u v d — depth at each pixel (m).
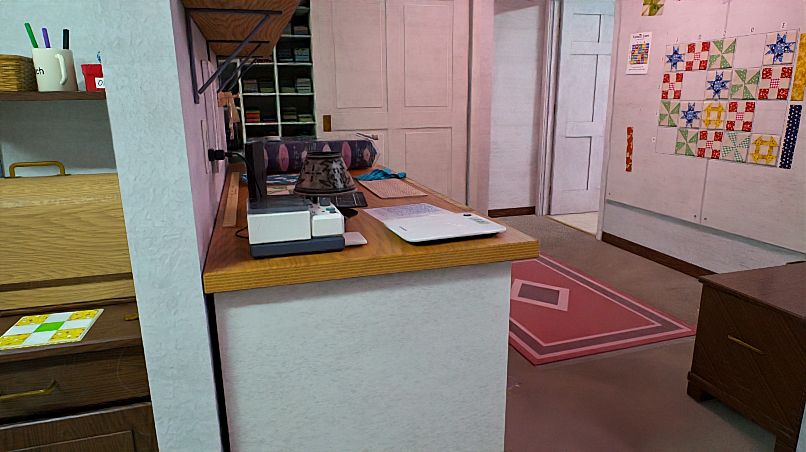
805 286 1.853
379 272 0.936
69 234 1.139
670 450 1.757
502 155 5.029
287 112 4.013
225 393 0.927
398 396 1.032
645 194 3.738
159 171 0.793
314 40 3.587
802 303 1.704
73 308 1.172
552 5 4.721
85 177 1.183
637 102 3.740
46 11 1.277
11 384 1.008
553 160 5.069
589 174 5.205
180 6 0.884
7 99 1.128
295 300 0.924
